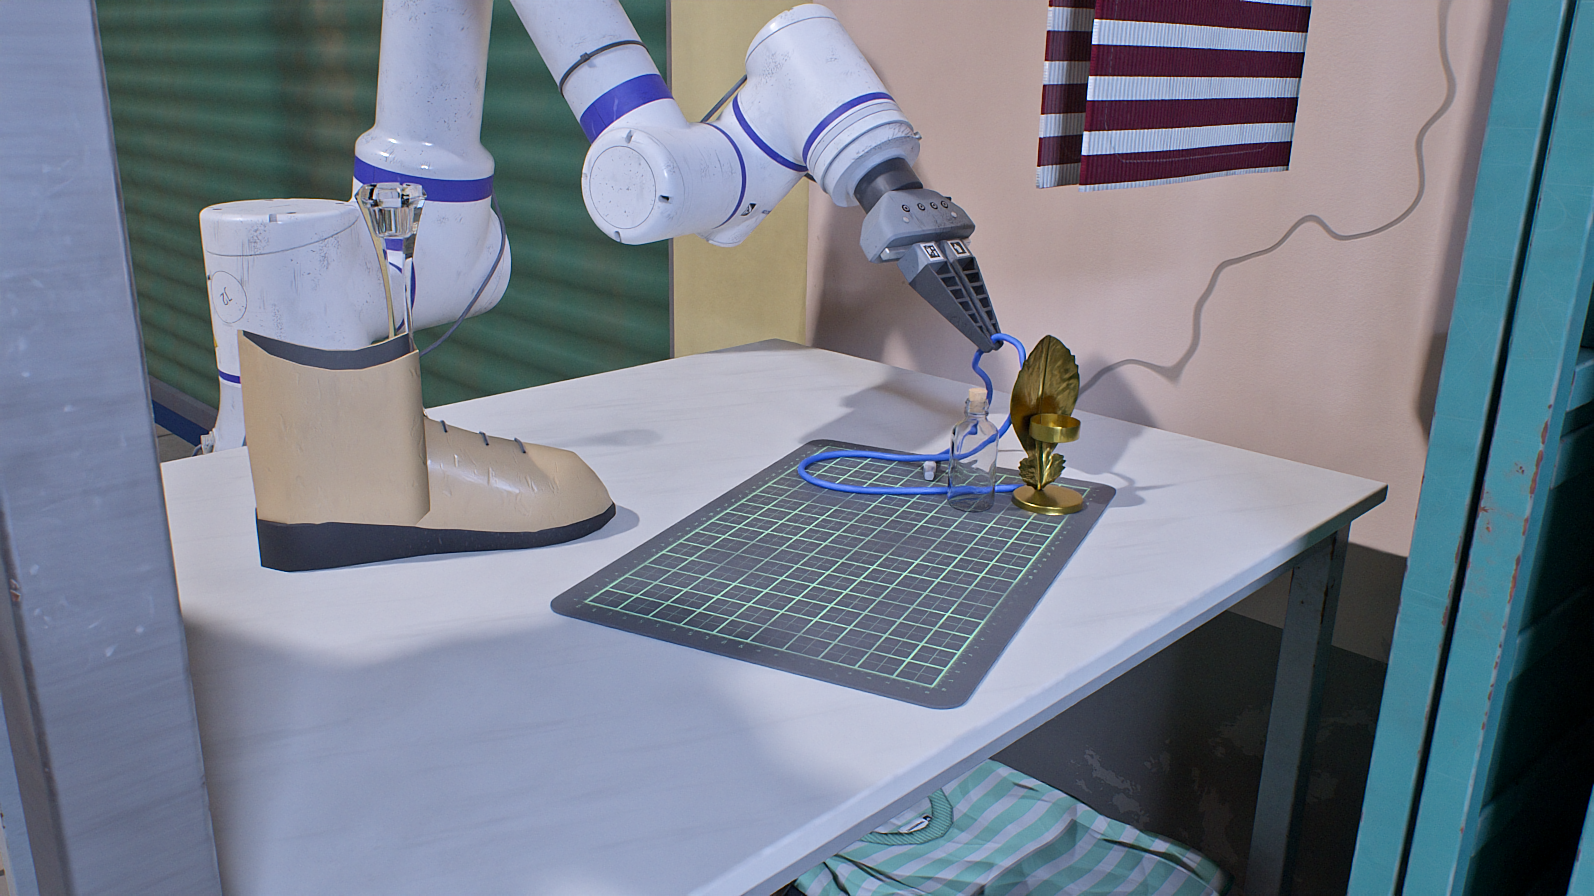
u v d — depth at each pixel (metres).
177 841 0.443
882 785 0.657
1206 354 1.322
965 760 0.757
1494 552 0.787
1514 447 0.766
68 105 0.367
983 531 0.997
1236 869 1.424
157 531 0.413
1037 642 0.816
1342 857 1.329
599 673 0.766
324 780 0.650
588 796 0.640
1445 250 1.136
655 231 1.069
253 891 0.564
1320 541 1.109
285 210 1.276
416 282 1.389
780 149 1.162
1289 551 0.997
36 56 0.358
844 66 1.118
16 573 0.386
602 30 1.088
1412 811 0.871
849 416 1.315
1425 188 1.137
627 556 0.937
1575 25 0.701
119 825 0.426
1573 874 0.792
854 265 1.653
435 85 1.357
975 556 0.947
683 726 0.707
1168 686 1.439
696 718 0.716
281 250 1.248
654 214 1.060
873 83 1.122
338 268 1.289
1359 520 1.242
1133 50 0.809
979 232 1.499
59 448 0.386
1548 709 0.954
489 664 0.775
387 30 1.350
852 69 1.119
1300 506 1.072
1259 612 1.339
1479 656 0.806
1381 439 1.211
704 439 1.230
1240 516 1.046
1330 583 1.142
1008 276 1.482
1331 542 1.129
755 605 0.857
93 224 0.379
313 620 0.830
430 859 0.588
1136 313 1.371
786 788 0.649
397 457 0.905
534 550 0.951
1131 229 1.355
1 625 0.406
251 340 0.892
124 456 0.400
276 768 0.660
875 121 1.098
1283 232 1.238
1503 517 0.779
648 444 1.211
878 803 0.658
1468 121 1.102
